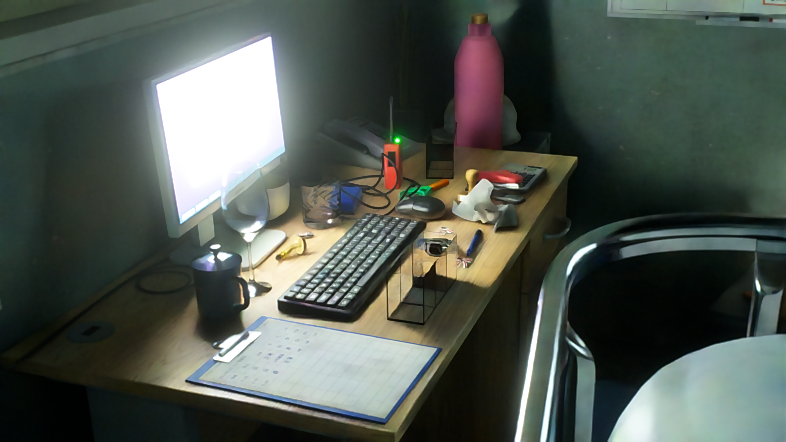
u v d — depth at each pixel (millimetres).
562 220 2317
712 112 2700
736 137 2701
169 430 1491
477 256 1836
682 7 2618
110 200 1734
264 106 1927
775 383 582
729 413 567
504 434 2280
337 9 2559
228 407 1377
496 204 2102
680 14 2626
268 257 1850
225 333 1561
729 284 2855
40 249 1574
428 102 2993
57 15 1646
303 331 1553
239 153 1832
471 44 2516
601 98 2797
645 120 2775
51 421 1650
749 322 752
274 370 1438
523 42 2821
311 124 2489
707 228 736
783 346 628
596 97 2802
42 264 1583
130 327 1587
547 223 2242
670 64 2696
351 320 1596
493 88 2541
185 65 1647
